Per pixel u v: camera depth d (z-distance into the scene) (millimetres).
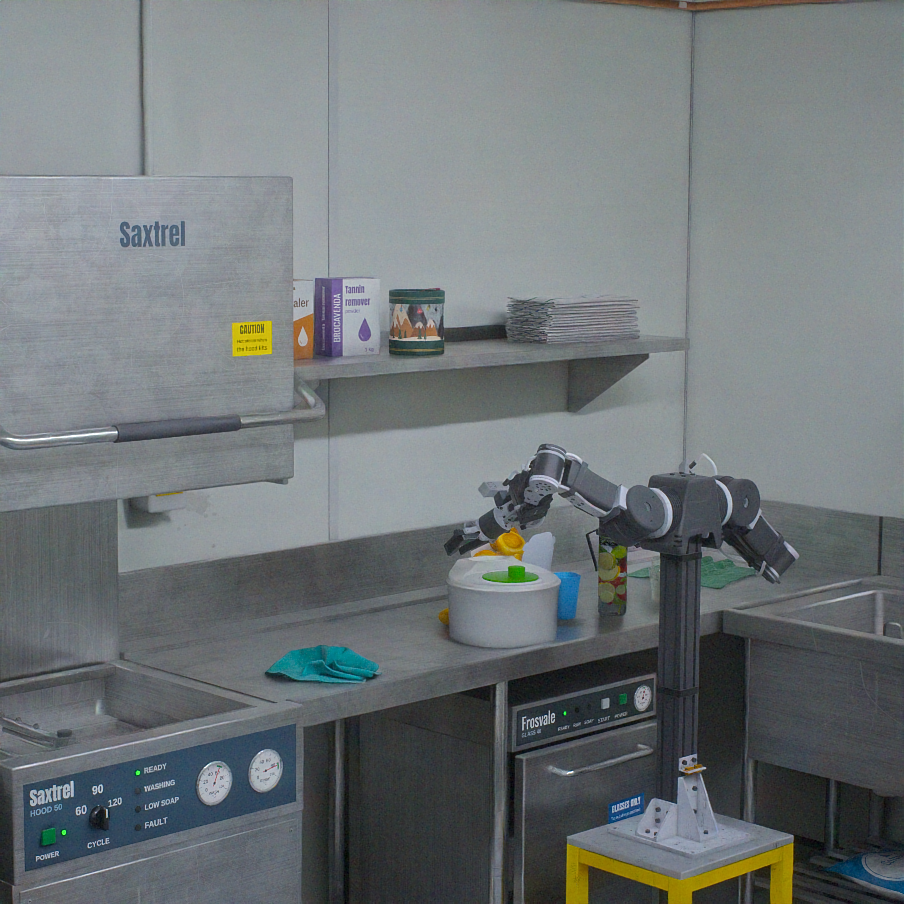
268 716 3869
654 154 5508
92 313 3544
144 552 4484
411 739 4709
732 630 4808
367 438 4898
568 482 4147
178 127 4439
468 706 4566
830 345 5335
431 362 4603
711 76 5536
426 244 4970
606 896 4743
